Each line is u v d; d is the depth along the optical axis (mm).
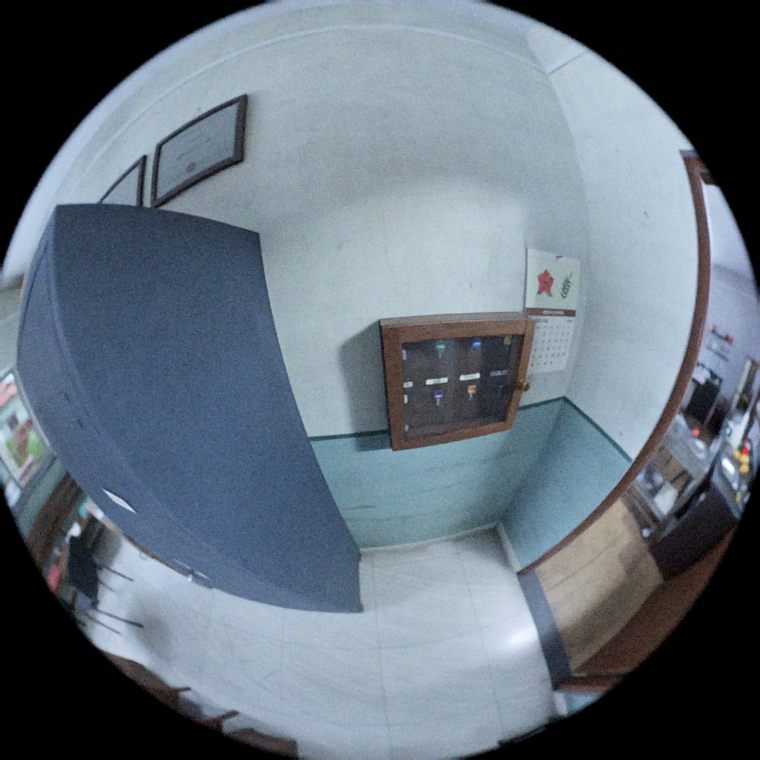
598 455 496
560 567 767
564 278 476
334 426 663
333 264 455
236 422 304
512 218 409
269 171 325
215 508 204
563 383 670
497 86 171
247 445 324
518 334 471
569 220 392
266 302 455
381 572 1080
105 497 157
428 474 813
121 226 74
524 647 373
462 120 271
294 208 382
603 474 456
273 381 471
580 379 604
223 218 362
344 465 750
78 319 54
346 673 421
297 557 382
